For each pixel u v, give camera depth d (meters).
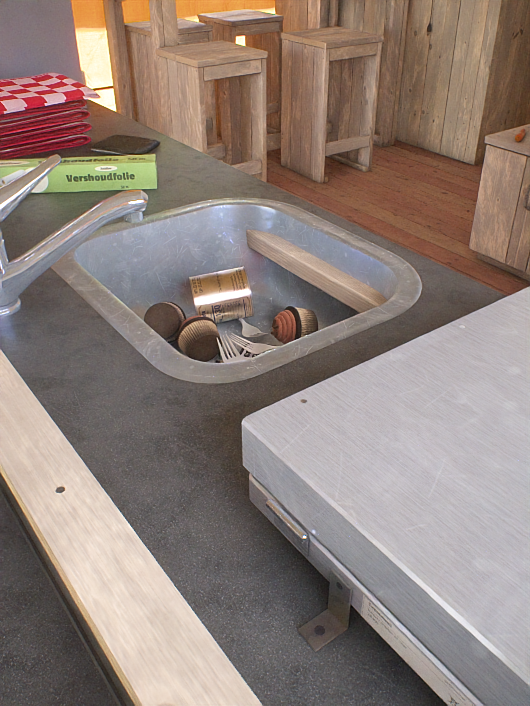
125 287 1.081
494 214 2.840
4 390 0.588
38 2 1.490
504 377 0.540
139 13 4.575
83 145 1.410
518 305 0.636
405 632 0.414
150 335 0.787
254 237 1.134
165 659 0.379
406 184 3.875
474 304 0.851
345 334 0.789
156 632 0.393
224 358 0.969
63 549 0.443
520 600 0.368
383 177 3.974
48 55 1.551
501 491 0.436
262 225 1.137
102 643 0.399
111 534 0.454
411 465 0.456
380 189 3.808
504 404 0.511
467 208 3.573
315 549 0.473
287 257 1.075
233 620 0.478
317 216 1.084
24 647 0.462
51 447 0.526
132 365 0.741
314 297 1.089
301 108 3.817
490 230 2.884
